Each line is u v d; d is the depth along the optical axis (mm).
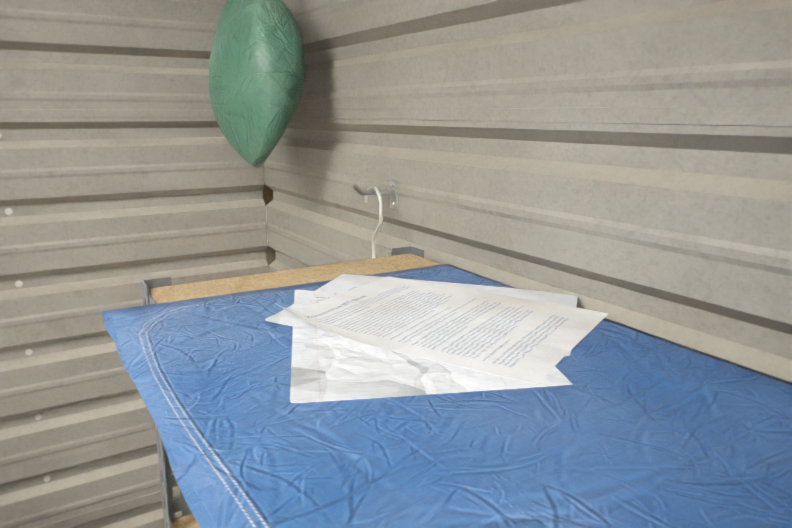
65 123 1294
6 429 1360
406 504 338
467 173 863
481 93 817
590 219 690
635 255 647
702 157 593
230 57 1088
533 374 504
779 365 548
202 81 1417
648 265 635
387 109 1015
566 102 700
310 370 514
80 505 1457
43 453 1391
